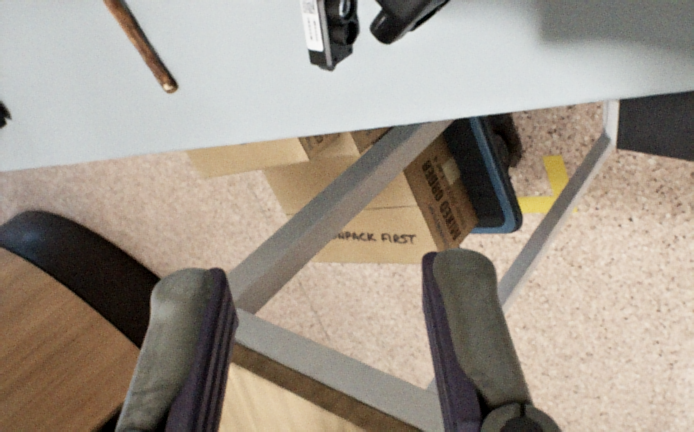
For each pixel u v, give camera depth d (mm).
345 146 1209
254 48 266
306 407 366
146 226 2999
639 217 1456
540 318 1821
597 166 1175
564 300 1730
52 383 2794
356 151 1199
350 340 2498
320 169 1425
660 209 1414
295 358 394
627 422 1851
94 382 2845
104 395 2827
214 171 1340
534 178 1565
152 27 299
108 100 360
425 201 1324
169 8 284
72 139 415
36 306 3025
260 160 1223
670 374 1659
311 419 371
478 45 205
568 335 1794
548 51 192
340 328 2491
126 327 3039
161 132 346
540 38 191
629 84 183
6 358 2825
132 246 3225
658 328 1599
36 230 3480
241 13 259
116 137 379
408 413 348
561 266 1670
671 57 173
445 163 1380
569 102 198
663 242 1456
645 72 179
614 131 1210
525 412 92
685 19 165
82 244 3339
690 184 1342
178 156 2480
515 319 1884
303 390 371
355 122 256
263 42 261
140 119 351
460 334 104
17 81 414
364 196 553
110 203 3090
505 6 192
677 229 1417
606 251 1561
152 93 330
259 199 2319
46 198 3548
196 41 286
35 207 3731
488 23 198
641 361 1692
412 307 2145
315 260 1640
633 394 1775
